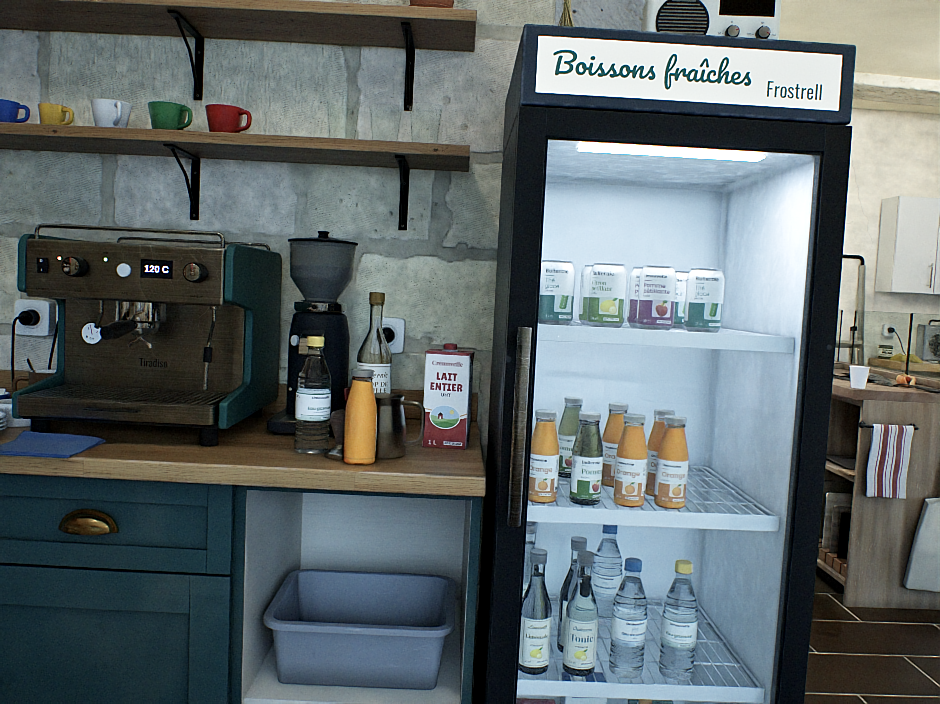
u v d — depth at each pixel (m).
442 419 1.608
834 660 2.801
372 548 1.973
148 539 1.410
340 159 1.831
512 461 1.298
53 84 1.904
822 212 1.333
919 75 4.694
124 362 1.654
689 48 1.313
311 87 1.912
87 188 1.921
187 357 1.655
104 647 1.423
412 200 1.936
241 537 1.425
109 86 1.904
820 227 1.335
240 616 1.435
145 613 1.420
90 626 1.420
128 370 1.655
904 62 4.469
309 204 1.934
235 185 1.927
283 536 1.753
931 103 5.046
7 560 1.401
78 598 1.408
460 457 1.533
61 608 1.417
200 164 1.921
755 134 1.322
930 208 5.359
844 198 1.332
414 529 1.971
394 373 1.964
